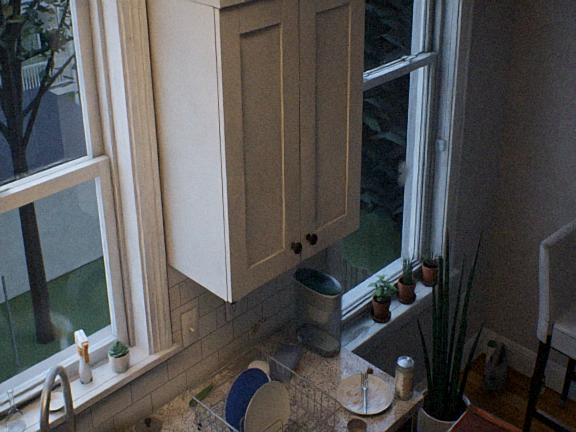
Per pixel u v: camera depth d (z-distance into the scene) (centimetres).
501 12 366.7
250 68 210.4
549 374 417.3
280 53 217.4
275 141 225.3
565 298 355.2
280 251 238.8
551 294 346.3
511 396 414.3
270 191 229.3
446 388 330.8
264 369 259.8
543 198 392.5
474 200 395.2
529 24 372.3
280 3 211.4
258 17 206.7
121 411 250.2
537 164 389.7
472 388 420.3
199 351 270.3
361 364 281.9
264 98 217.4
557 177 383.6
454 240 384.8
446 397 332.4
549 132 380.1
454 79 350.1
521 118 389.2
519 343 428.2
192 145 220.3
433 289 316.9
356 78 244.5
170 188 235.0
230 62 203.4
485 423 258.9
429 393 323.3
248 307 283.7
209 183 219.3
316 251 252.3
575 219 360.1
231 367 276.2
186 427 254.7
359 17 237.9
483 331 442.4
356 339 343.1
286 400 245.1
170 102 222.4
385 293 348.0
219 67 202.0
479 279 423.1
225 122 207.6
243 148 216.3
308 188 240.9
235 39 202.6
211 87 206.5
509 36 378.4
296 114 227.9
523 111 387.3
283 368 261.1
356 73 243.9
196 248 233.5
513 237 412.1
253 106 215.0
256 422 237.9
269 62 215.2
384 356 368.2
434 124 361.4
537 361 362.3
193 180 224.8
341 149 249.5
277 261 238.8
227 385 272.7
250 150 218.6
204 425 255.4
